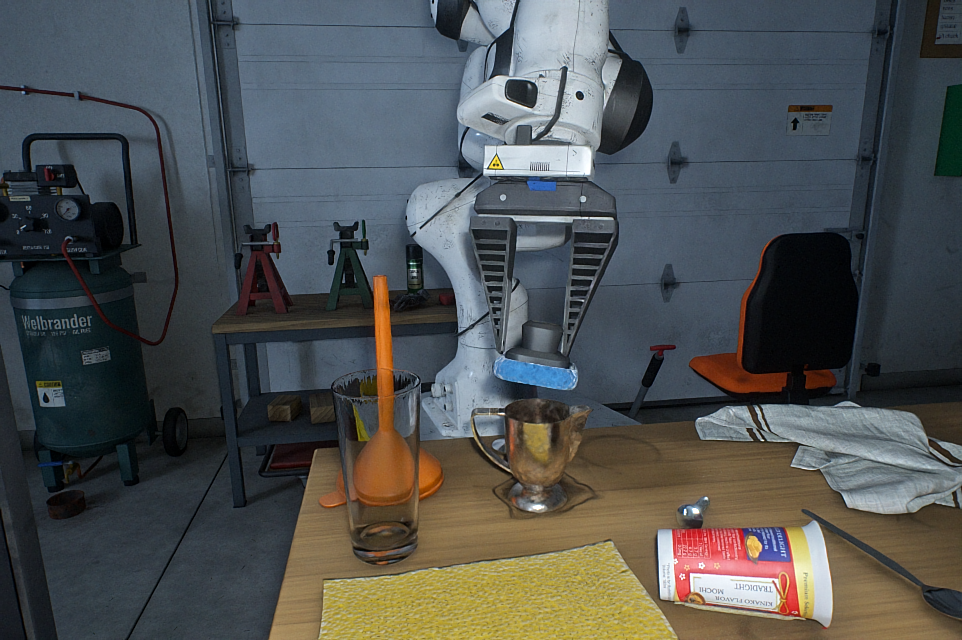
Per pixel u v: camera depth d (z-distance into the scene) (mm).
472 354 990
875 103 2925
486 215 598
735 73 2801
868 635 454
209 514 2251
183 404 2836
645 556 546
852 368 3191
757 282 2041
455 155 2707
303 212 2671
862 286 3096
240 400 2835
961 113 2948
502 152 537
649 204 2881
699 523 574
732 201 2935
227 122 2549
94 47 2473
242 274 2693
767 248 2022
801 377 2120
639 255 2930
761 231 2990
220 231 2692
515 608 478
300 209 2667
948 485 611
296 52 2529
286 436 2260
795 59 2824
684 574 464
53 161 2542
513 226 590
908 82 2985
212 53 2460
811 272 2039
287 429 2298
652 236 2918
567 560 531
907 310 3262
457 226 936
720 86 2803
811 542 452
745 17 2753
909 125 3034
